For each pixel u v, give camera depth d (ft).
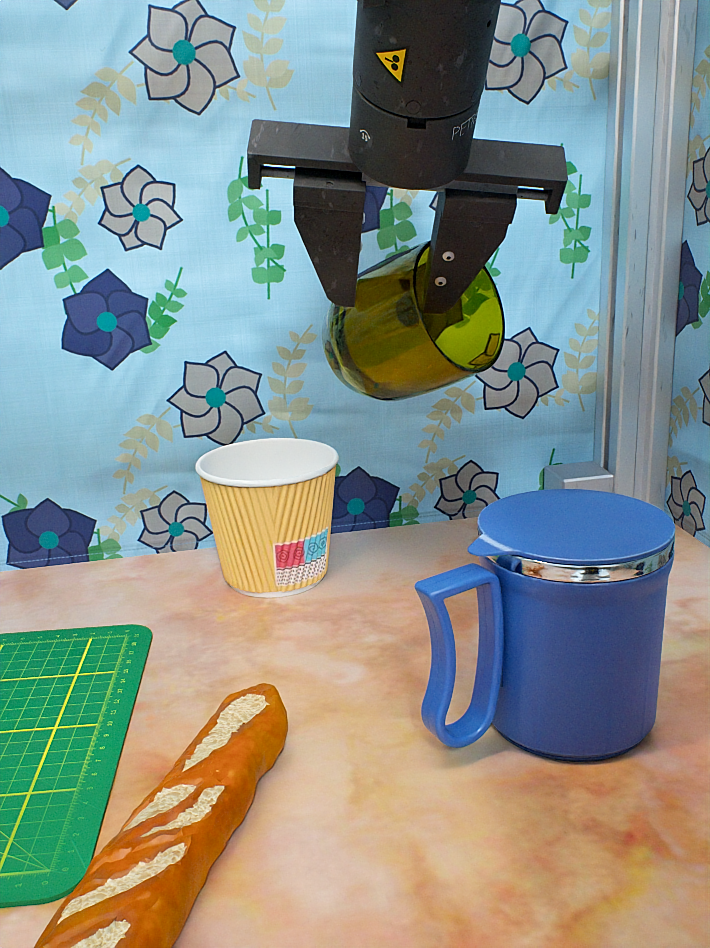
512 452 2.292
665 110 1.999
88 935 1.000
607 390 2.239
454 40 1.216
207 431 2.123
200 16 1.864
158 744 1.470
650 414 2.198
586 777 1.352
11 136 1.862
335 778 1.372
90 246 1.954
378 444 2.216
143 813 1.192
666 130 2.004
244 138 1.950
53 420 2.047
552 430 2.296
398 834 1.254
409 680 1.619
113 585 2.032
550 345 2.227
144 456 2.112
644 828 1.246
